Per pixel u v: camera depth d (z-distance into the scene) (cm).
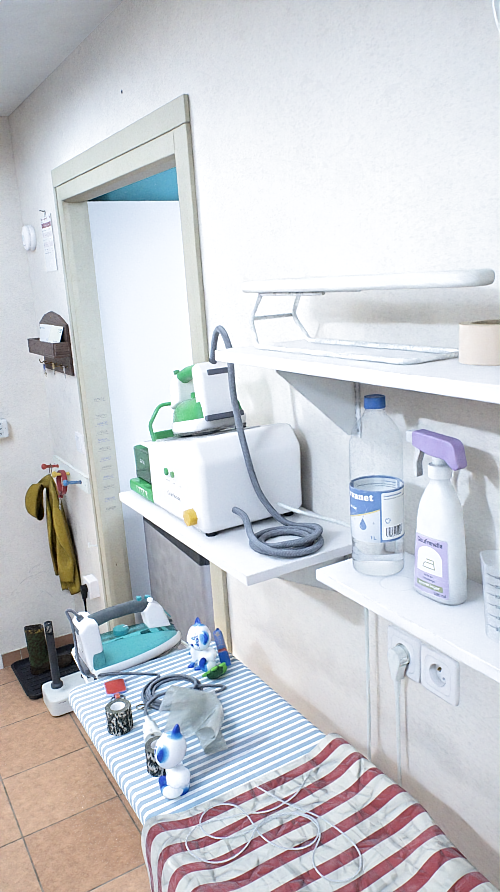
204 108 155.7
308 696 162.3
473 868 102.0
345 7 112.3
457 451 97.3
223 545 130.9
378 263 116.3
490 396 73.1
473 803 119.7
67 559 324.4
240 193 149.1
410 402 115.6
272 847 109.4
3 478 319.8
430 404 111.7
